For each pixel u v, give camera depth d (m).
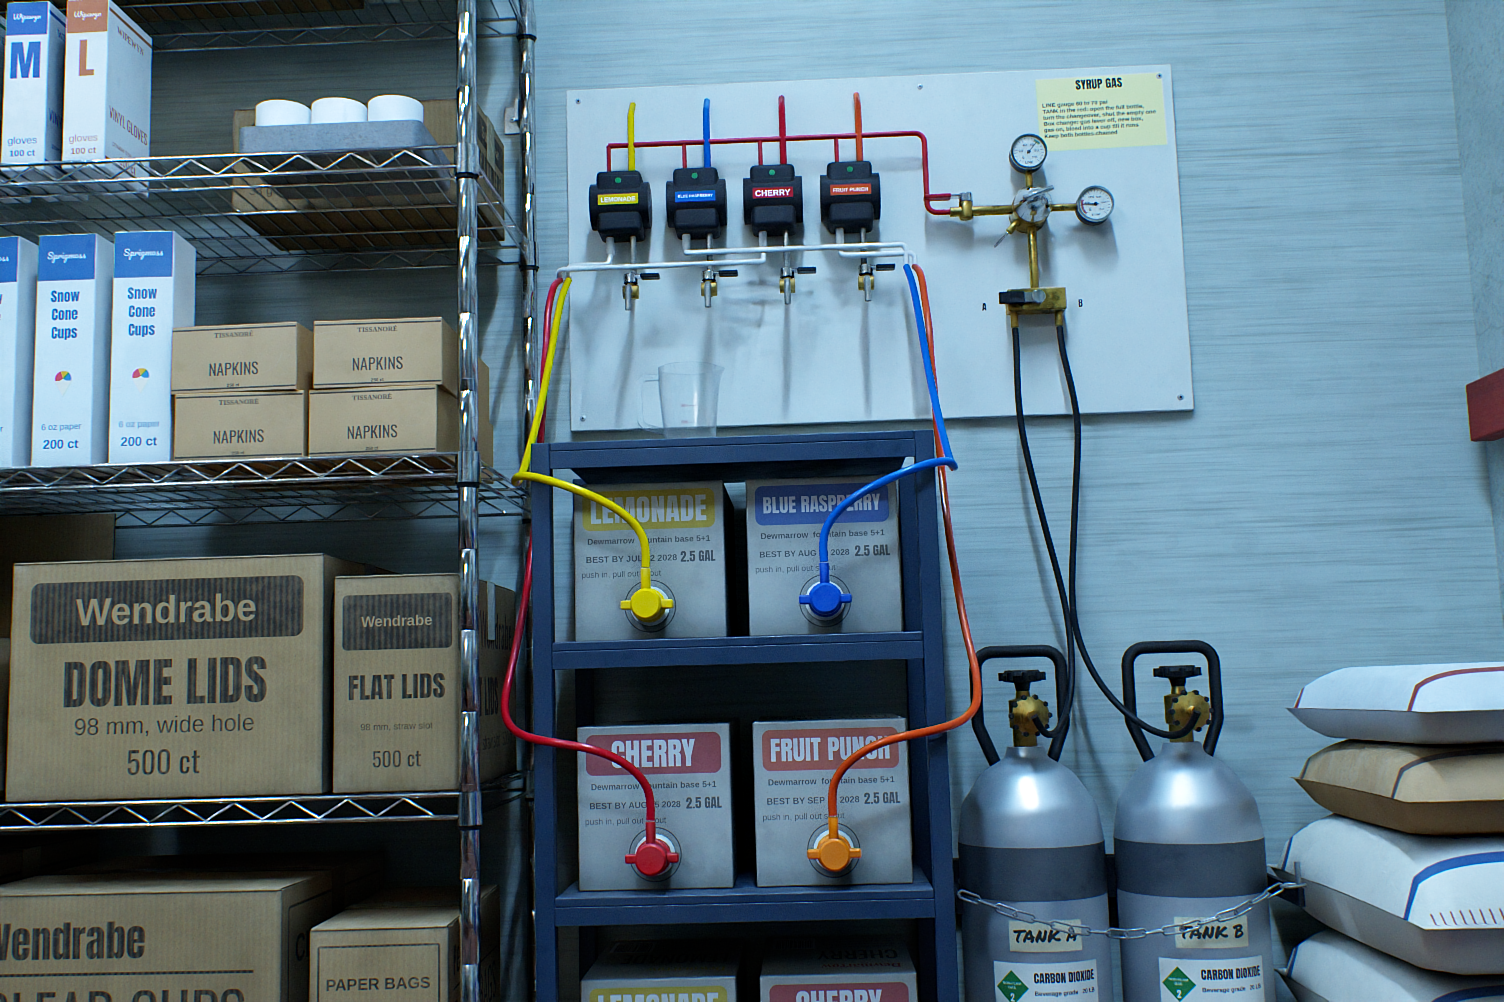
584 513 1.937
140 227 2.162
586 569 1.928
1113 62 2.344
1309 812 2.188
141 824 1.782
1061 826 1.965
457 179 1.873
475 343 1.846
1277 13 2.344
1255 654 2.220
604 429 2.286
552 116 2.369
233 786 1.806
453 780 1.798
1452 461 2.244
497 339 2.327
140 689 1.825
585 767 1.896
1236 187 2.311
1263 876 1.981
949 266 2.297
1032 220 2.237
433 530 2.292
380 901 1.997
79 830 2.255
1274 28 2.341
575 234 2.327
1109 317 2.277
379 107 1.922
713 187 2.258
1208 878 1.941
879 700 2.233
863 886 1.855
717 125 2.340
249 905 1.778
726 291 2.306
